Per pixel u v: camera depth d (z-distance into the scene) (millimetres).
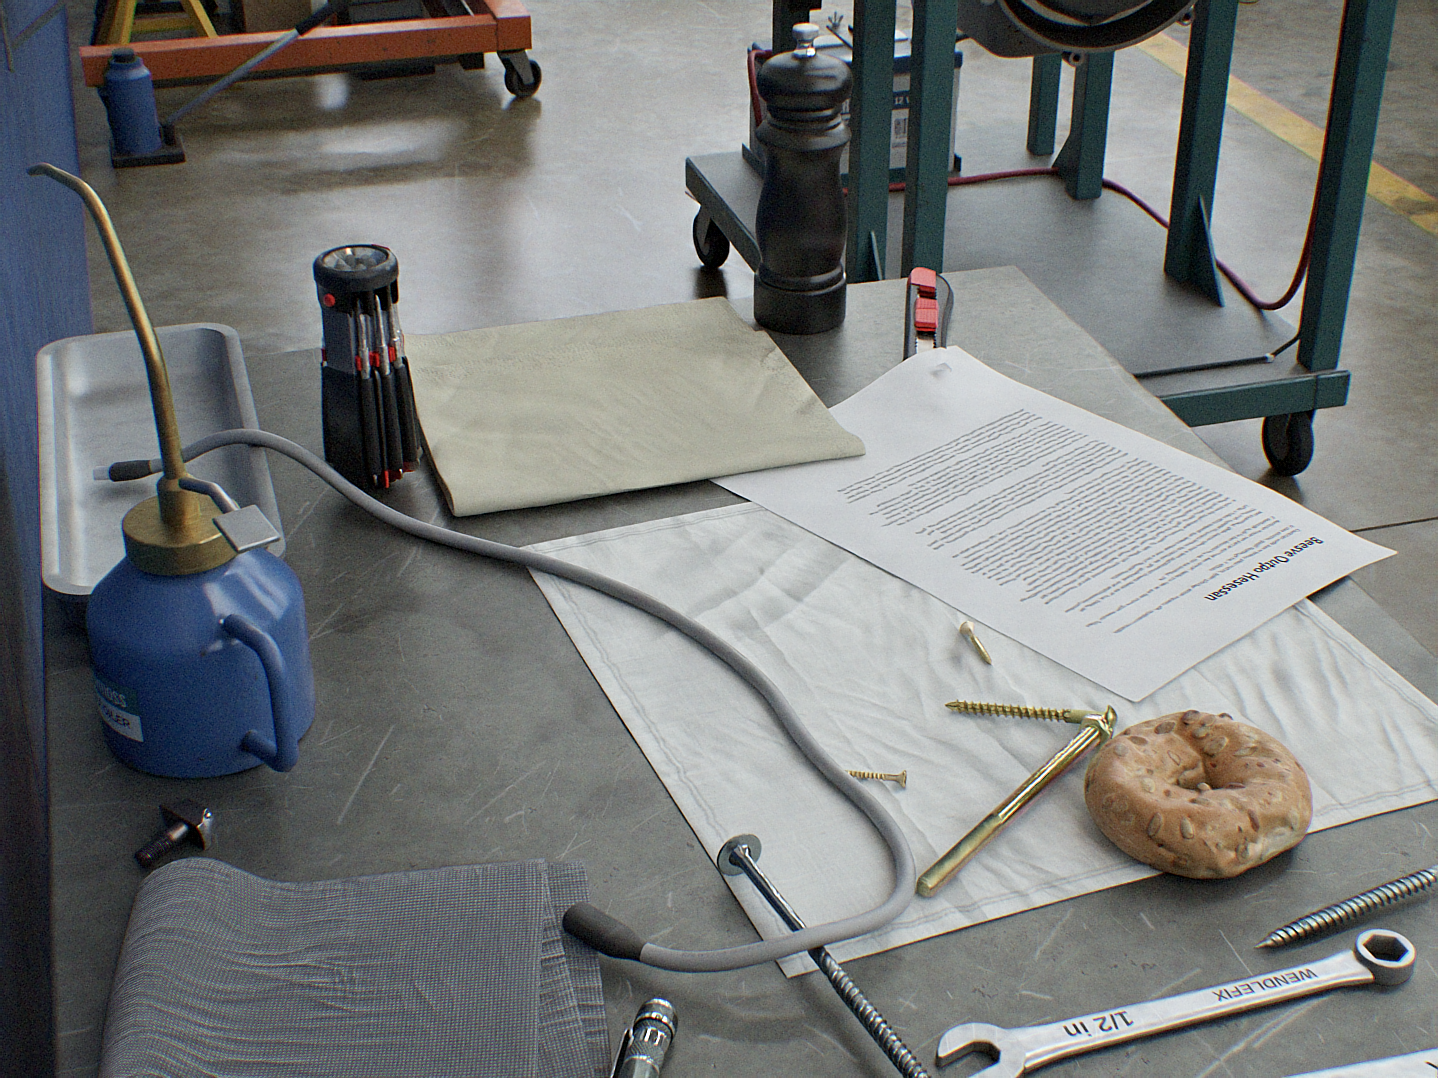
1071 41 2643
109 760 881
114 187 3842
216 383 1188
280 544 978
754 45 3326
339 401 1051
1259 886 809
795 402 1170
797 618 976
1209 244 2924
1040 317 1276
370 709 913
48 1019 1000
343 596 995
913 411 1157
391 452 1064
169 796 859
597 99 4280
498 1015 736
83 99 4284
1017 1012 748
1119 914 794
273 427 1149
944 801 854
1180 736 853
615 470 1091
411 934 775
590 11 4836
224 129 4122
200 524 851
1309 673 935
